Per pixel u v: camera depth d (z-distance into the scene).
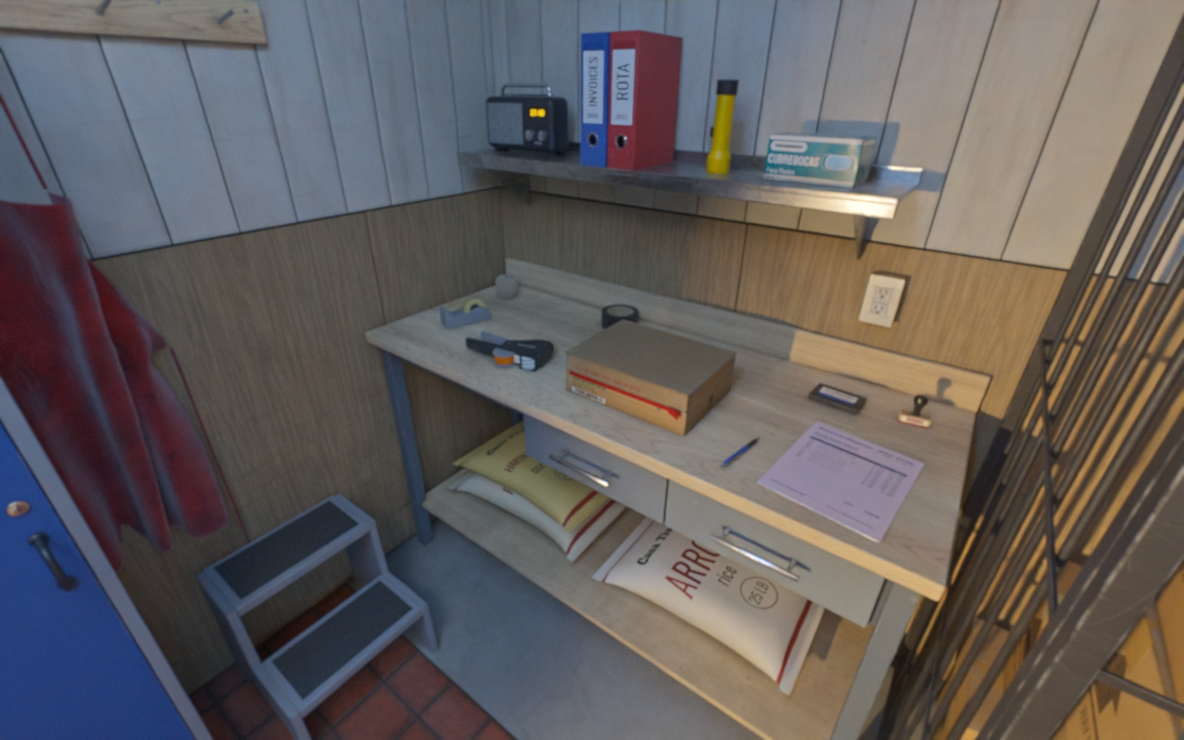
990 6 0.970
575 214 1.724
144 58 1.040
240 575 1.350
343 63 1.339
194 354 1.257
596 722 1.433
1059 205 1.012
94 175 1.030
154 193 1.118
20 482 0.730
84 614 0.836
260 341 1.369
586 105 1.286
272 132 1.256
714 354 1.227
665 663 1.376
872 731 1.417
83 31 0.952
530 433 1.314
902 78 1.085
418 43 1.483
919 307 1.220
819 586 0.953
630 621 1.484
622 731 1.414
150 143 1.084
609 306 1.652
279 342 1.409
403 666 1.569
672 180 1.216
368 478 1.777
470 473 1.990
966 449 1.082
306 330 1.459
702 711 1.460
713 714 1.453
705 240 1.481
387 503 1.876
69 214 0.909
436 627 1.683
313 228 1.396
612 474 1.184
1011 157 1.028
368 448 1.742
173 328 1.208
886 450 1.075
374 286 1.589
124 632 0.890
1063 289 1.029
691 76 1.339
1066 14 0.917
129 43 1.017
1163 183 0.666
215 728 1.415
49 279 0.940
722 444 1.092
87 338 0.985
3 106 0.875
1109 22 0.891
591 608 1.520
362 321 1.590
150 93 1.062
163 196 1.125
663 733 1.410
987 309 1.142
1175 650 0.623
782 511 0.920
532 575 1.622
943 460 1.049
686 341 1.290
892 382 1.294
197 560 1.399
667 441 1.101
